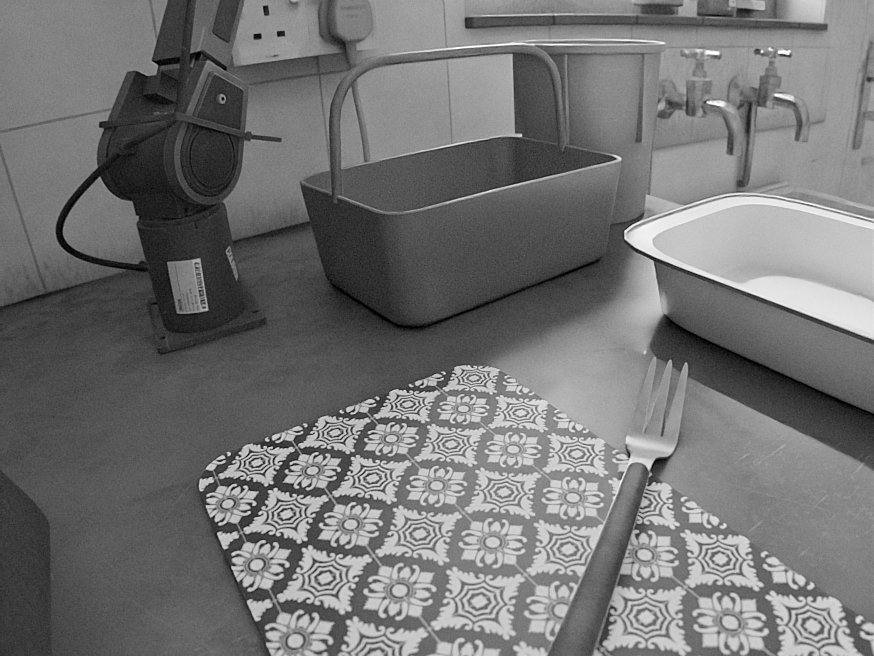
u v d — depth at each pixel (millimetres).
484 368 360
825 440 281
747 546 225
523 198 412
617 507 233
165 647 200
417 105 659
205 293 406
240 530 251
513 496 264
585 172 439
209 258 401
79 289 522
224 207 411
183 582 228
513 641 198
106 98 487
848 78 1172
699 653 186
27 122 458
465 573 227
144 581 228
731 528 235
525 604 212
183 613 214
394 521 254
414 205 532
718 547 227
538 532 244
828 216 430
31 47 439
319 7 523
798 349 312
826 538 226
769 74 887
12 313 483
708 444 288
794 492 252
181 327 414
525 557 232
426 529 249
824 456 271
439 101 672
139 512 264
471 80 683
